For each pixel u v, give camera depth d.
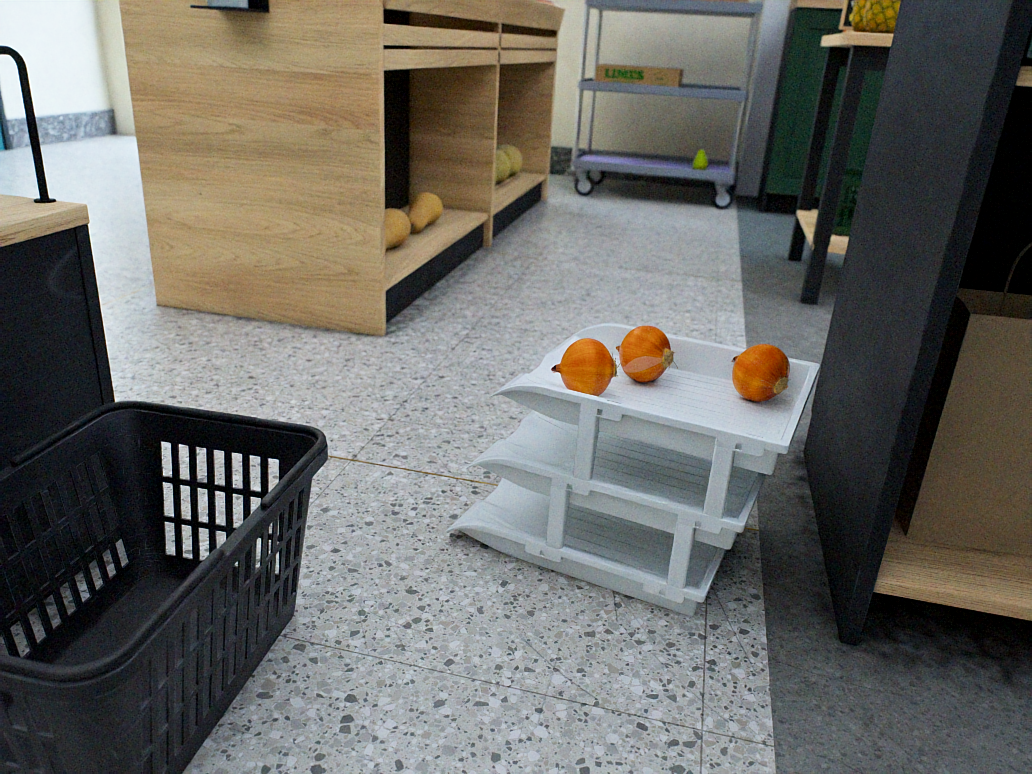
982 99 0.768
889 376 0.960
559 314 2.176
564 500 1.051
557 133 4.407
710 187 4.302
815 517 1.285
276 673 0.914
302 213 1.875
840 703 0.917
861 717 0.899
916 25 1.083
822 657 0.986
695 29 4.056
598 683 0.926
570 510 1.260
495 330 2.029
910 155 1.013
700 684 0.933
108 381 1.060
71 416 1.006
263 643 0.917
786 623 1.041
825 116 2.691
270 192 1.875
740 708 0.902
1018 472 1.000
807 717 0.895
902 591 0.971
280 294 1.969
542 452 1.188
